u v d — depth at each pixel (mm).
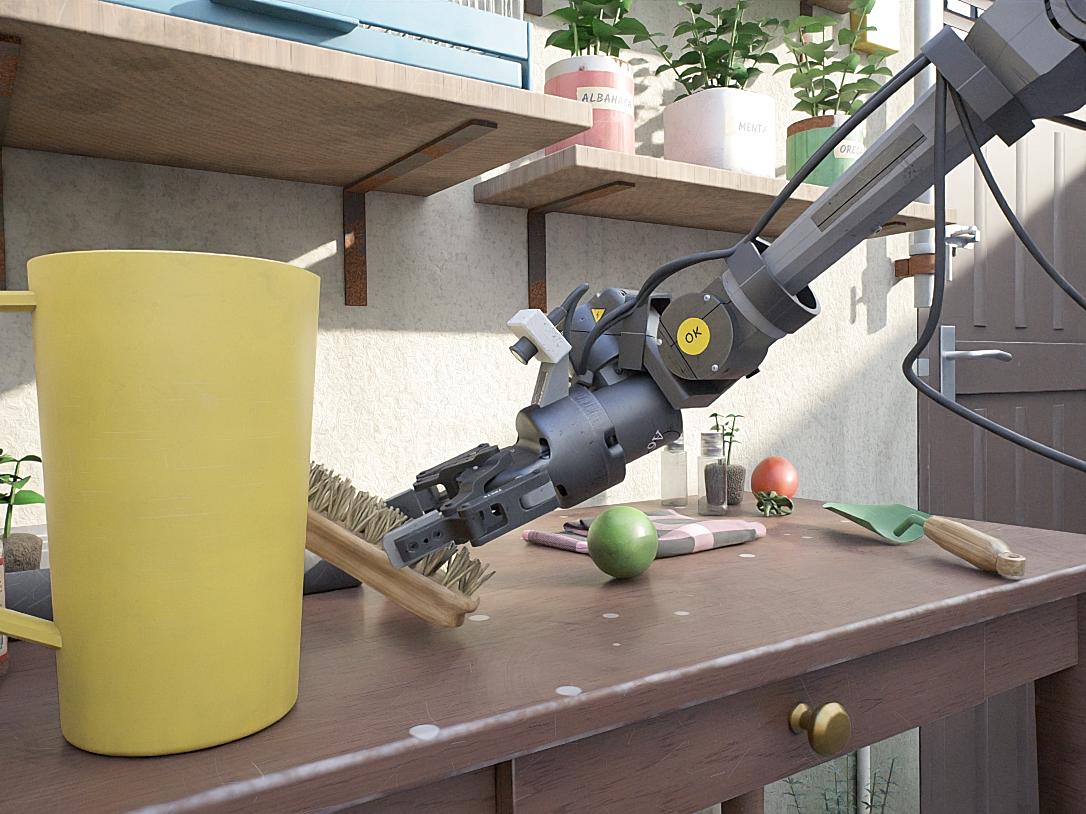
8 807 342
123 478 374
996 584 683
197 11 583
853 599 642
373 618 608
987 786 1706
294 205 926
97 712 383
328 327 948
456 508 524
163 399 374
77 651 386
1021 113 450
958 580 697
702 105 1051
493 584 705
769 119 1077
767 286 520
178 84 623
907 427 1530
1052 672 798
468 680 478
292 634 430
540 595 666
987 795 1706
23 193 790
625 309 586
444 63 684
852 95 1256
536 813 463
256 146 785
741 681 517
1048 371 1798
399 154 819
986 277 1694
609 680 475
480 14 699
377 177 891
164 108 676
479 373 1053
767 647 532
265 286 400
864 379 1462
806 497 1385
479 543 511
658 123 1205
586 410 570
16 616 388
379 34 654
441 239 1023
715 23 1262
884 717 628
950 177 1624
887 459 1500
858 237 517
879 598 644
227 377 387
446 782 455
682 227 1232
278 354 409
